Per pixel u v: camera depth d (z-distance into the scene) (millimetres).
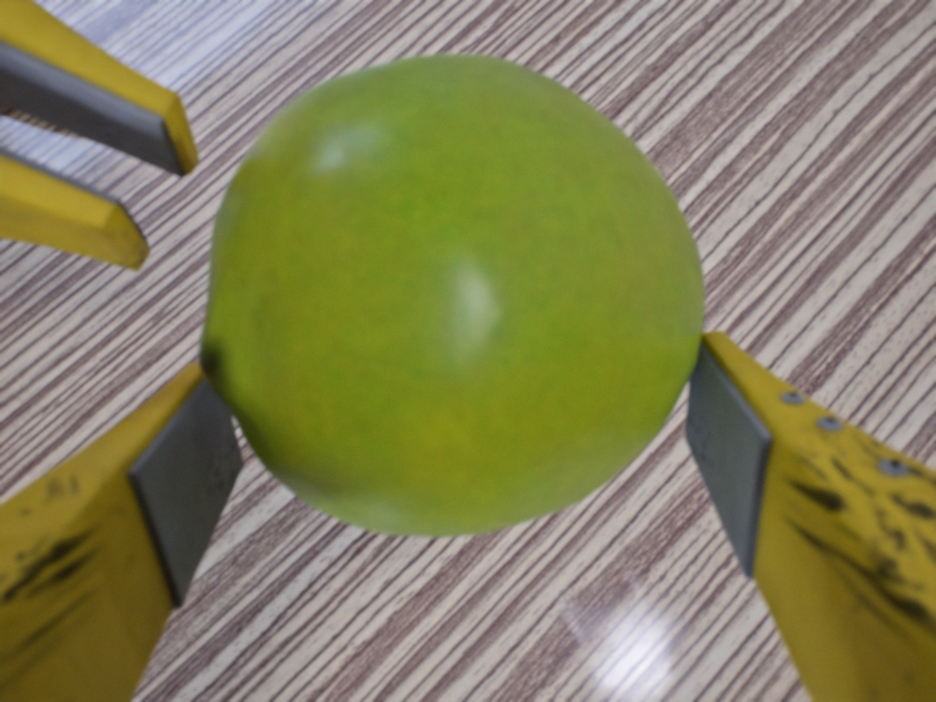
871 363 388
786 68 439
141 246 99
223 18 455
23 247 415
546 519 369
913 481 67
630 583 360
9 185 84
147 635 82
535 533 367
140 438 85
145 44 451
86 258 412
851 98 433
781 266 404
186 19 456
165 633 357
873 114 430
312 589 362
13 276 410
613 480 374
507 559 364
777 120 429
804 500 70
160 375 393
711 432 96
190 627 358
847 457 71
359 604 359
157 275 409
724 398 90
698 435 103
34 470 380
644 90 436
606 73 440
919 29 445
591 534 367
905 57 440
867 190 416
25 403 390
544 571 362
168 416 91
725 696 345
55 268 411
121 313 403
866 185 417
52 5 460
